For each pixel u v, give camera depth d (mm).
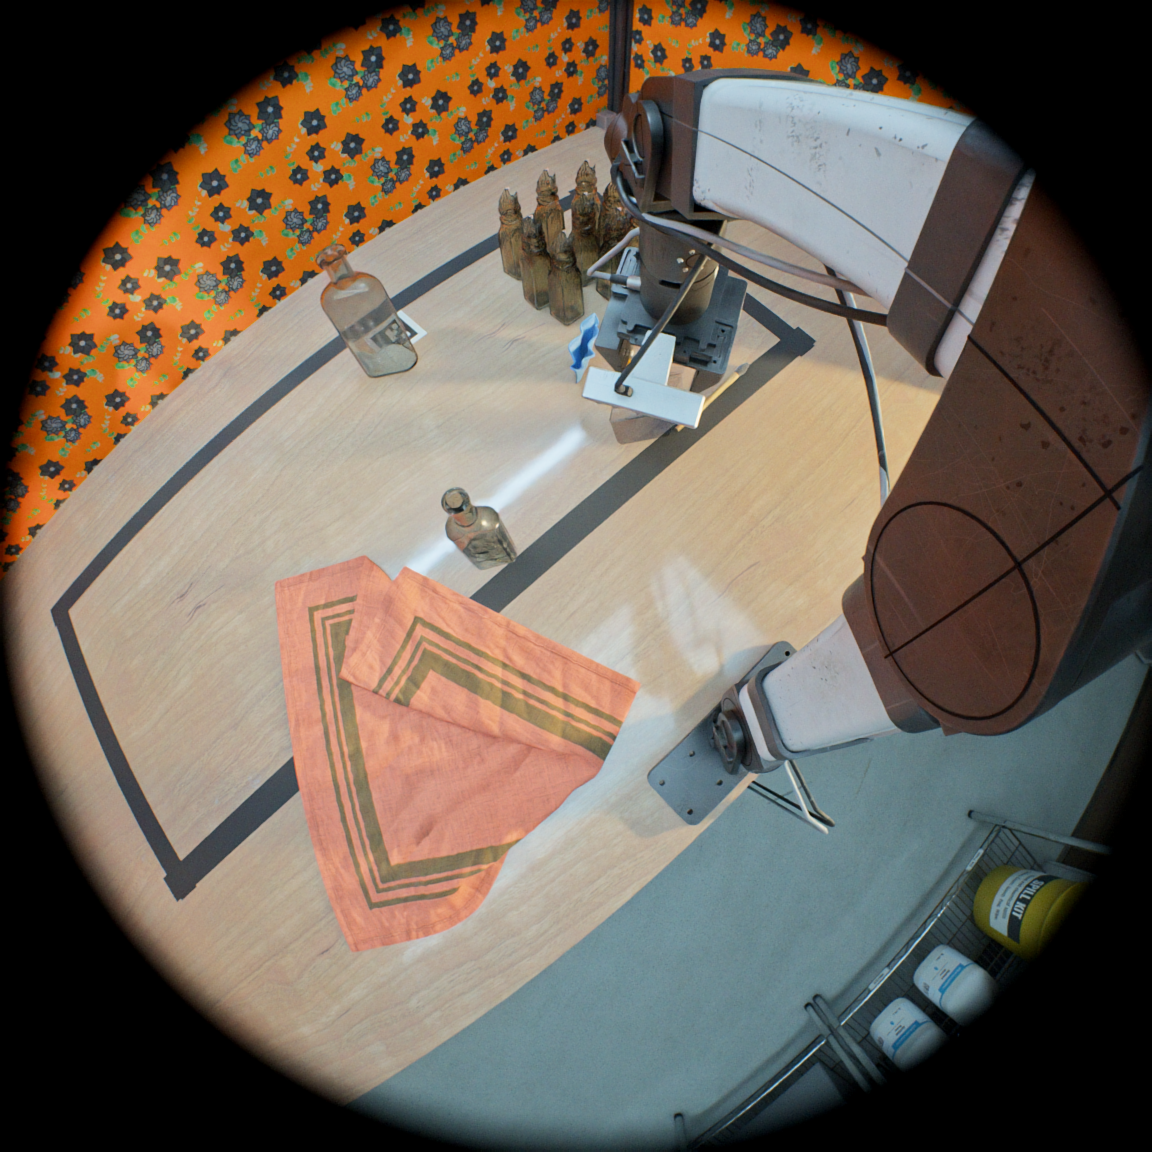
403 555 487
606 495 504
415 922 389
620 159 221
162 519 501
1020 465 67
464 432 525
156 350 493
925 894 1143
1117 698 1281
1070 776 1216
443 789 425
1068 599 62
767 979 1094
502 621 468
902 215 90
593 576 482
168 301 461
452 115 536
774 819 1223
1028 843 1164
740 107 128
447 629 461
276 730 437
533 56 523
